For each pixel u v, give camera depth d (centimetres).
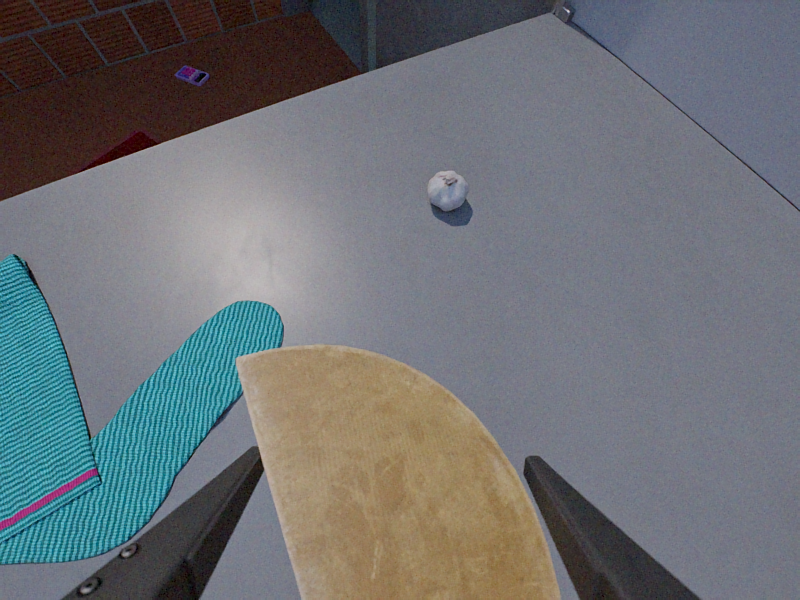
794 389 35.5
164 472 29.0
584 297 38.3
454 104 49.2
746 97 44.8
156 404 31.0
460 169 44.5
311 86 167.3
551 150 46.8
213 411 30.8
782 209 45.3
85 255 36.7
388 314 36.1
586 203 43.6
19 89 154.3
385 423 10.2
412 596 8.0
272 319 34.8
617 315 37.6
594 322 37.2
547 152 46.6
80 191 39.8
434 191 38.9
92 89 158.5
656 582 6.4
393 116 47.5
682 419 33.6
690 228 43.0
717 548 29.4
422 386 11.0
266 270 37.3
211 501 8.2
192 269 36.8
